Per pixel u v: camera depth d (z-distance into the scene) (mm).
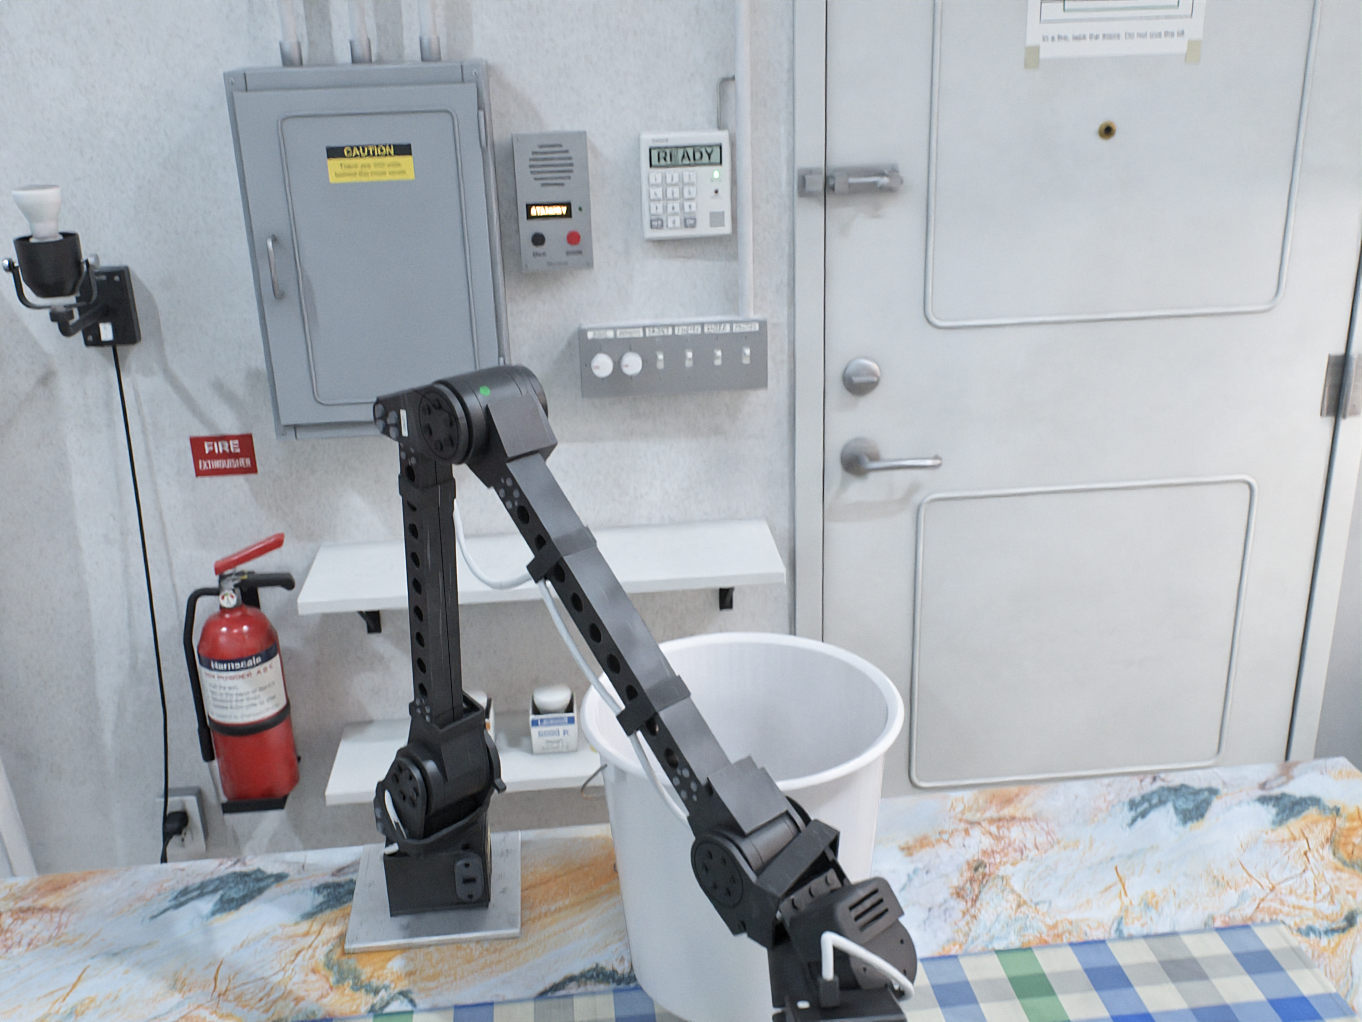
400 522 2248
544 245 2072
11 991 1237
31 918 1336
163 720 2288
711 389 2156
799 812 962
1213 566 2408
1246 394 2295
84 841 2410
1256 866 1353
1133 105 2105
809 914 882
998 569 2373
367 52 1946
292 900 1350
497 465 1029
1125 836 1407
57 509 2189
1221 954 1231
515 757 2241
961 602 2389
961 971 1221
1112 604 2417
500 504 2252
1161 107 2110
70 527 2201
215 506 2210
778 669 1285
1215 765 2560
